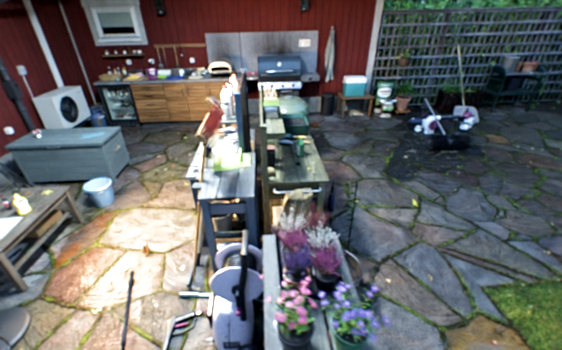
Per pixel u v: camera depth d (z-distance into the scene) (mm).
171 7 5015
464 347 1824
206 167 1955
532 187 3411
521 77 5626
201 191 1701
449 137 4267
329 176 3737
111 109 5423
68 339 1924
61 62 4904
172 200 3331
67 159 3520
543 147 4364
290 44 5399
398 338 1882
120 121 5426
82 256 2586
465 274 2323
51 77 4655
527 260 2437
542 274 2308
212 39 5293
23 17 4146
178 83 5081
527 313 2003
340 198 3295
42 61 4473
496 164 3928
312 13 5164
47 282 2336
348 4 5115
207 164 1947
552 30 5880
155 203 3285
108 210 3185
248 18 5159
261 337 1908
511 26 5502
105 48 5309
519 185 3455
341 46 5478
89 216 3097
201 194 1672
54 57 4740
